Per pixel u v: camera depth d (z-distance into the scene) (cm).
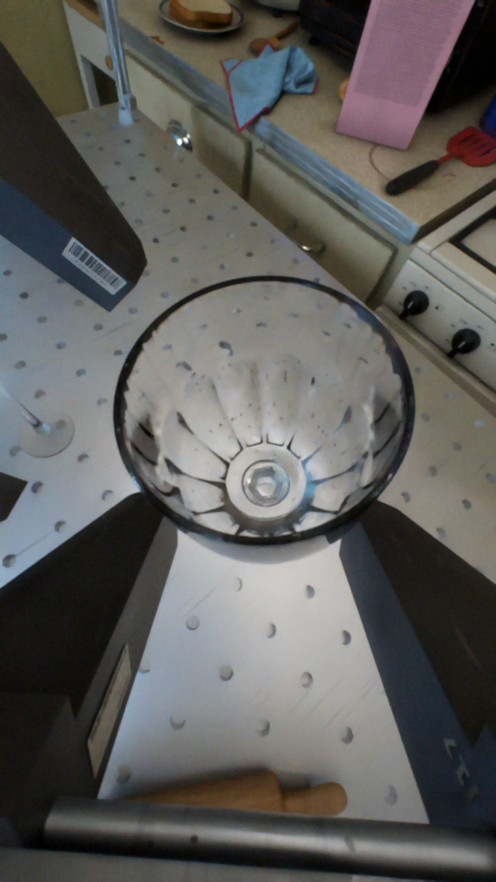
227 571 33.1
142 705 28.2
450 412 43.3
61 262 10.7
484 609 7.4
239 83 63.9
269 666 30.2
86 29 110.5
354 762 28.0
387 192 54.1
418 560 8.8
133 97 64.5
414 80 52.5
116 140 61.2
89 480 35.5
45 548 32.4
